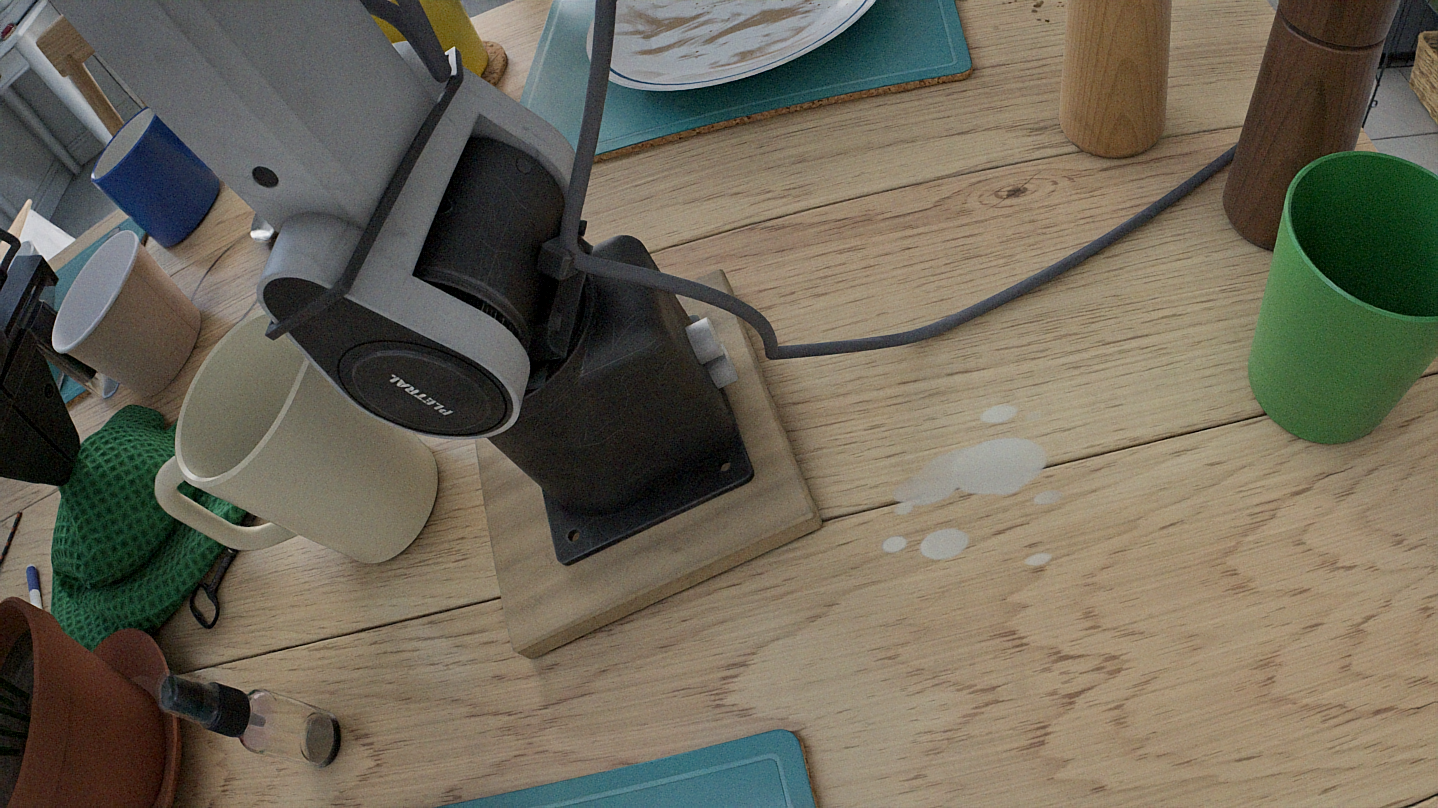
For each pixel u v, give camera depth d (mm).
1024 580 322
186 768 286
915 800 288
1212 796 285
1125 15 336
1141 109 387
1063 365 363
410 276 181
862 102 443
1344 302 255
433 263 194
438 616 321
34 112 1592
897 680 307
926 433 351
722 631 317
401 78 174
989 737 297
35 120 1605
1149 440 347
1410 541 322
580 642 316
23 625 231
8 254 215
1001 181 411
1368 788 282
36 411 246
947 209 404
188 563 320
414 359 191
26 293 228
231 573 333
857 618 318
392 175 174
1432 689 296
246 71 122
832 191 413
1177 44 457
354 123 158
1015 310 376
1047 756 293
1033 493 338
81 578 280
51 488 365
